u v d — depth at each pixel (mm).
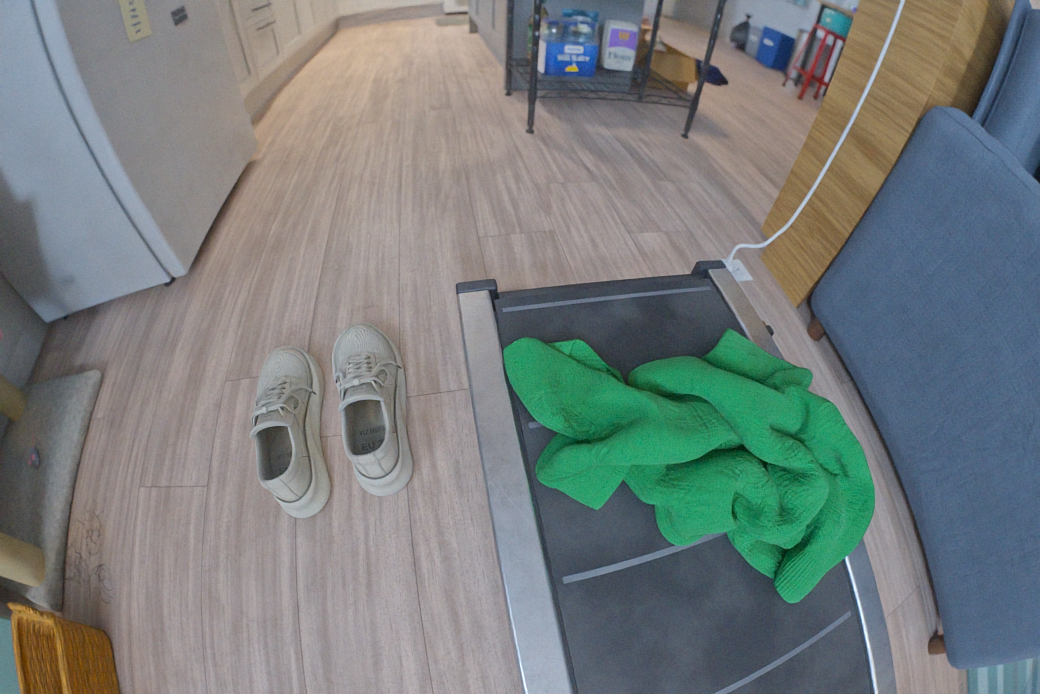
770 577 373
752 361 497
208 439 561
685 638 347
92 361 639
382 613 437
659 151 1160
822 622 330
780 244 778
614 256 831
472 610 446
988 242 247
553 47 991
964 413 317
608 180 1020
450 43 2057
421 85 1501
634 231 888
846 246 553
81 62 287
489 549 494
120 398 590
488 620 439
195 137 730
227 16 944
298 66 1925
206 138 783
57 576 335
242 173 1086
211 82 757
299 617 420
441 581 467
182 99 642
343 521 506
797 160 658
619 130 1239
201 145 763
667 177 1057
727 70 2198
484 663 405
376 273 787
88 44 285
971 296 295
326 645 402
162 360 650
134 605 373
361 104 1383
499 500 439
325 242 849
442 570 476
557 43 981
